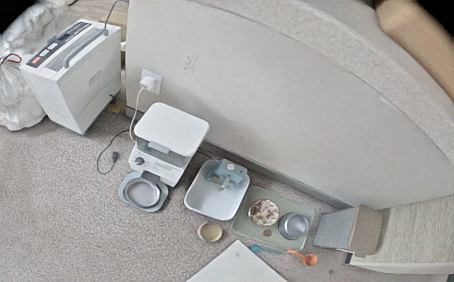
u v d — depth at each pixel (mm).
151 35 507
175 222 938
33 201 774
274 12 125
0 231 674
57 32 840
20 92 636
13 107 684
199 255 925
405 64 130
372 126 556
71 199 835
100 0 1165
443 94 149
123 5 1199
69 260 759
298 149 816
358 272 1117
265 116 707
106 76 766
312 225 1110
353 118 563
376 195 906
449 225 620
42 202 788
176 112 698
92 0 1147
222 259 934
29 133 835
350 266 1111
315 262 1020
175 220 940
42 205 785
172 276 868
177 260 894
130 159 821
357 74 150
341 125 610
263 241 1010
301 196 1135
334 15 117
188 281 868
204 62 564
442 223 661
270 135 797
